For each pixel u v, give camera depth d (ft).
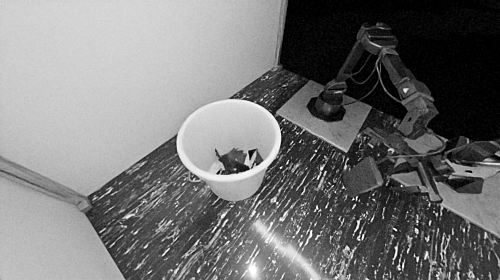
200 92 2.706
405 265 1.793
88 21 1.388
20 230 1.141
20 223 1.183
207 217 2.011
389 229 2.001
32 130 1.449
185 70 2.302
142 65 1.861
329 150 2.667
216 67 2.707
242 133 2.275
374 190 2.290
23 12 1.139
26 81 1.293
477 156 2.152
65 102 1.523
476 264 1.821
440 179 1.674
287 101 3.354
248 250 1.825
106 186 2.194
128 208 2.041
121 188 2.185
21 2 1.115
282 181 2.322
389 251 1.866
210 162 2.328
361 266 1.775
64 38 1.334
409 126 1.482
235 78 3.211
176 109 2.507
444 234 1.989
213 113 1.950
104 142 1.951
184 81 2.376
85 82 1.562
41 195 1.604
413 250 1.879
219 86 2.979
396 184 2.354
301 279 1.693
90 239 1.691
